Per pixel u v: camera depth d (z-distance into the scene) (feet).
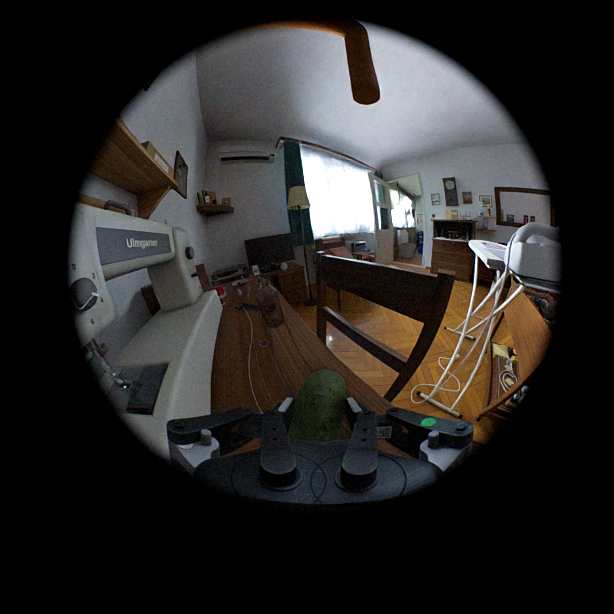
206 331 0.547
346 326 1.190
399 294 0.696
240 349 0.615
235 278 3.862
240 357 0.554
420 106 1.519
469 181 3.099
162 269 0.521
